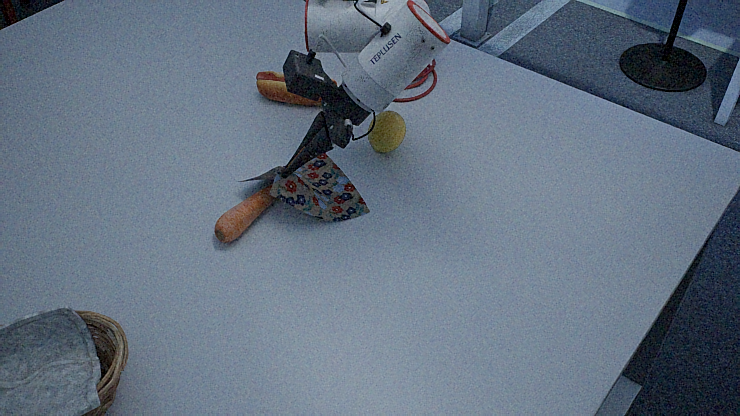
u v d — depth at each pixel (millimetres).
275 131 1299
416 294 1032
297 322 999
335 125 1022
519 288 1038
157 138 1288
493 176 1208
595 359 952
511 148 1259
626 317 1000
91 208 1163
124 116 1335
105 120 1327
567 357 954
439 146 1265
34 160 1248
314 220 1139
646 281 1045
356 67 998
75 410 798
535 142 1270
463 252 1088
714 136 2657
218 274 1062
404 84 1002
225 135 1292
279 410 903
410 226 1128
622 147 1258
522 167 1224
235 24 1563
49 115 1339
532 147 1261
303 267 1070
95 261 1082
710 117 2738
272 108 1348
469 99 1362
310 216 1145
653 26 3200
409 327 991
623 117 1319
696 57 3005
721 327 2052
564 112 1331
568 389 920
